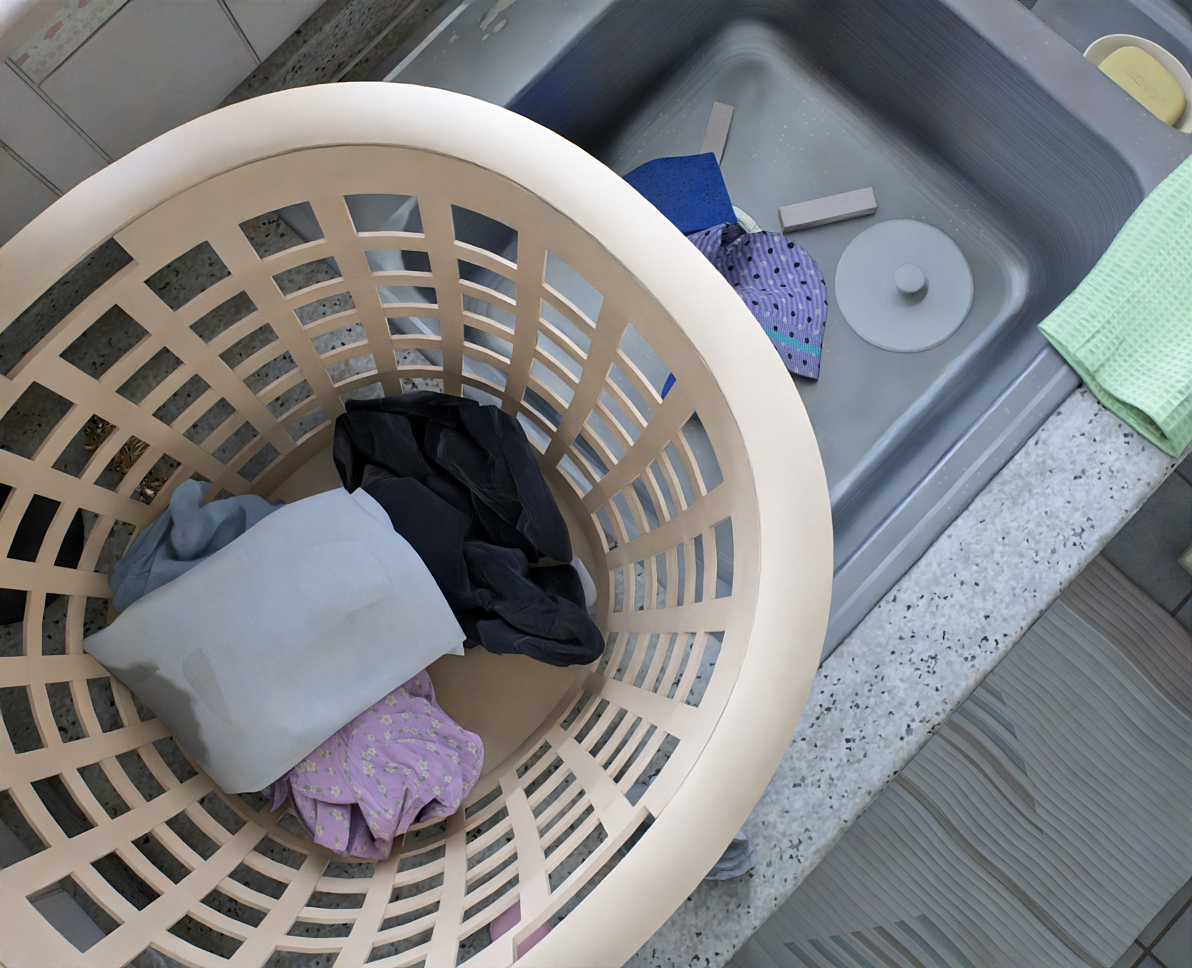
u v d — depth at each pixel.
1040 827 1.725
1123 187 0.938
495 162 0.647
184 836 0.865
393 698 0.790
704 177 1.084
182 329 0.741
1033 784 1.734
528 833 0.752
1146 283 0.896
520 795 0.804
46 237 0.648
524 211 0.667
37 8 0.663
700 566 0.882
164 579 0.785
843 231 1.118
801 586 0.608
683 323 0.631
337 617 0.766
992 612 0.872
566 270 1.120
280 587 0.767
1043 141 0.976
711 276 0.638
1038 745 1.742
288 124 0.653
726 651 0.638
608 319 0.697
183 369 0.769
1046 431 0.891
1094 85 0.928
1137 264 0.901
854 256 1.110
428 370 0.859
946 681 0.866
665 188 1.083
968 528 0.882
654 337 0.666
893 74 1.059
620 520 0.838
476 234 1.054
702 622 0.698
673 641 0.876
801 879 0.851
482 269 1.106
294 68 0.897
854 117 1.128
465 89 0.943
